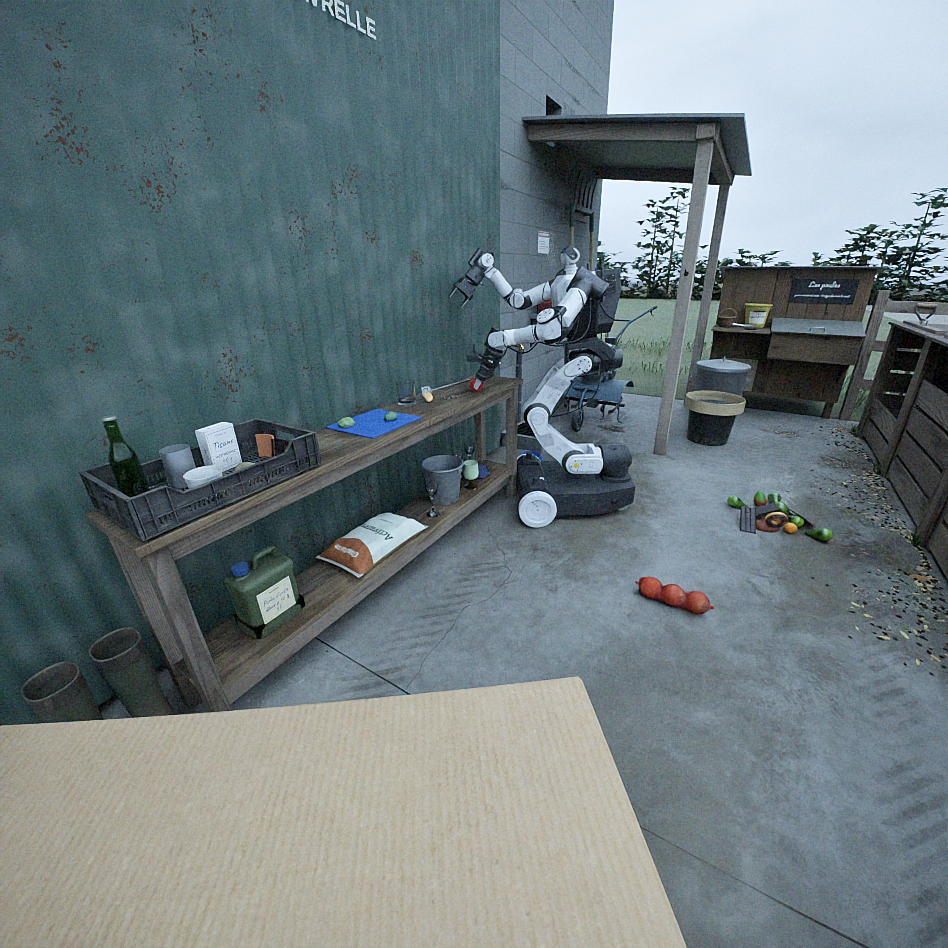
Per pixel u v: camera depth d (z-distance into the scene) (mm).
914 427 2458
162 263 1221
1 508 1022
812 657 1462
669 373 2954
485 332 2803
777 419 3912
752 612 1676
